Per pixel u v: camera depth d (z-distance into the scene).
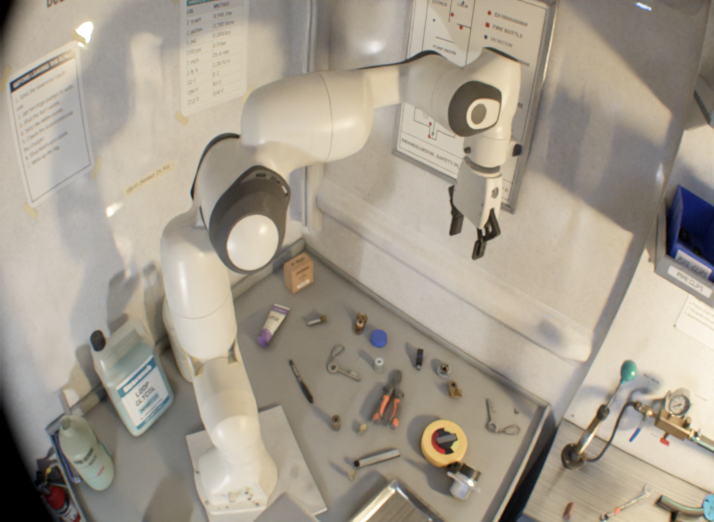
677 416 0.764
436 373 1.197
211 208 0.468
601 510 0.836
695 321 0.754
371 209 1.273
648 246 0.746
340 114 0.521
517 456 0.995
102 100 0.695
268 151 0.492
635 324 0.861
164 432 0.865
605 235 0.867
